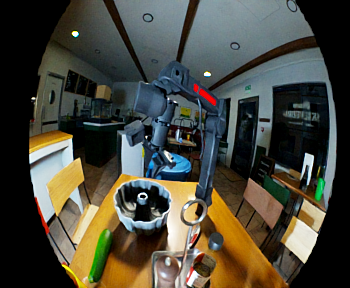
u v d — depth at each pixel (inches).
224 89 175.77
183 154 182.84
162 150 10.62
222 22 49.43
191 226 5.90
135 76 179.81
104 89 70.59
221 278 6.23
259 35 41.87
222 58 94.80
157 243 10.92
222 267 7.72
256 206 23.82
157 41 84.49
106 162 87.15
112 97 208.25
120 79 189.91
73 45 34.16
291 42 19.94
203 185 16.30
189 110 250.23
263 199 21.87
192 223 5.95
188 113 250.70
